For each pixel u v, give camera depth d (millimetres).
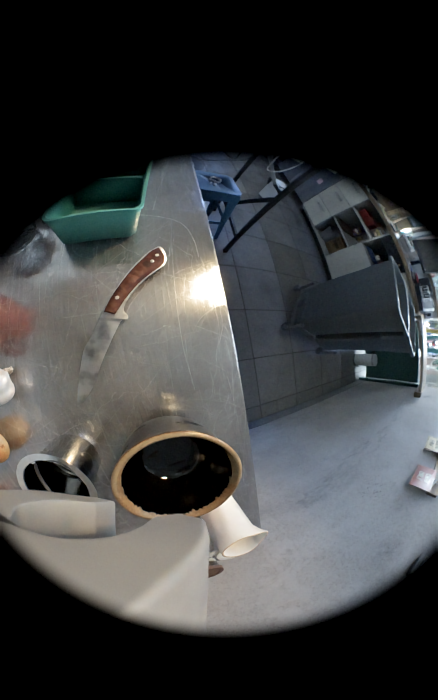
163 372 192
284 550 339
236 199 509
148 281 161
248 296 1115
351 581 172
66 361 142
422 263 586
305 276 1309
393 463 538
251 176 786
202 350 207
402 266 697
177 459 205
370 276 627
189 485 190
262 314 1190
